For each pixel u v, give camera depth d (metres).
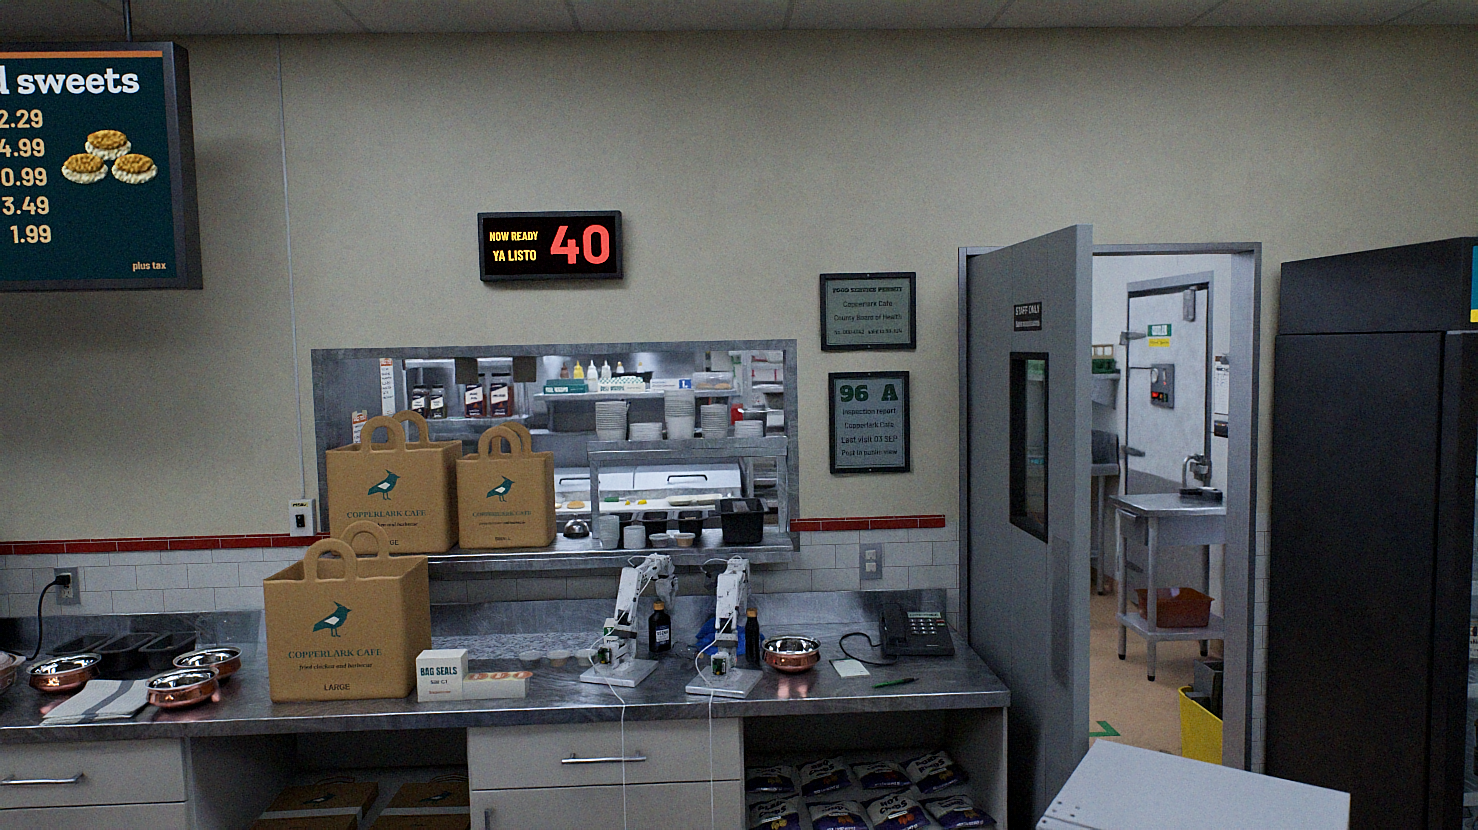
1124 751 2.030
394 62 2.715
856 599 2.855
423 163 2.740
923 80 2.781
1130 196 2.832
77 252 2.202
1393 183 2.862
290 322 2.758
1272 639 2.894
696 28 2.727
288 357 2.765
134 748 2.211
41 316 2.728
